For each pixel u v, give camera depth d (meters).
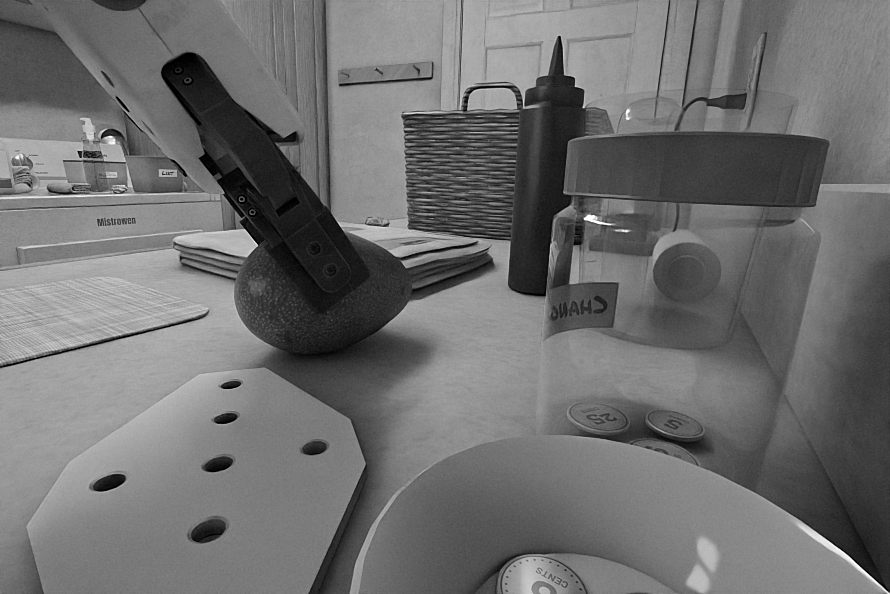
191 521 0.121
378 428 0.179
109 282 0.381
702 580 0.101
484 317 0.327
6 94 1.708
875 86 0.214
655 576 0.107
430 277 0.418
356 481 0.139
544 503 0.117
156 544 0.113
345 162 2.498
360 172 2.469
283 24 2.100
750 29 0.735
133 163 1.520
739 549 0.099
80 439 0.165
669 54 1.726
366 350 0.258
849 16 0.265
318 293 0.208
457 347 0.268
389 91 2.290
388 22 2.215
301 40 2.210
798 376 0.198
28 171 1.325
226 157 0.183
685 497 0.111
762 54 0.568
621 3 1.768
